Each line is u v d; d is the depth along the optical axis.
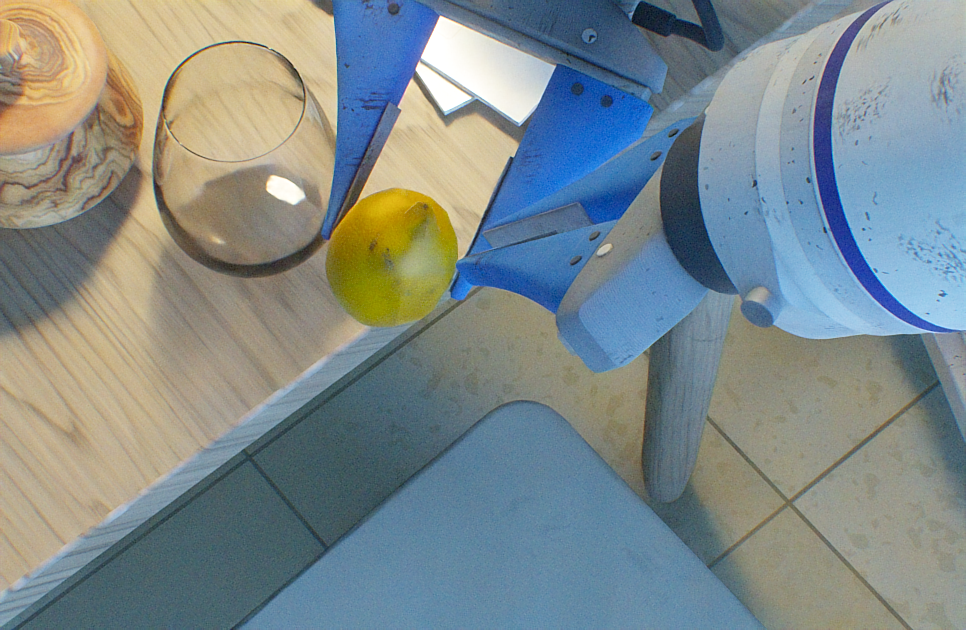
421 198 0.890
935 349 1.731
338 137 0.910
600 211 0.818
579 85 0.887
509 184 0.894
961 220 0.634
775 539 1.875
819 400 1.928
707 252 0.739
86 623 1.847
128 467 1.096
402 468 1.903
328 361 1.121
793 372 1.939
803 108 0.675
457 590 1.379
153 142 1.172
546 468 1.412
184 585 1.861
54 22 1.109
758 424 1.919
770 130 0.685
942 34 0.642
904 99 0.643
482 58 1.180
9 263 1.143
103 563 1.869
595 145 0.887
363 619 1.371
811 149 0.668
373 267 0.880
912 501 1.889
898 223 0.650
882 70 0.654
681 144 0.750
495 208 0.895
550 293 0.774
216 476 1.901
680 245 0.746
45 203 1.115
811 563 1.866
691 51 1.194
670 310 0.751
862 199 0.656
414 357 1.947
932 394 1.930
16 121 1.086
